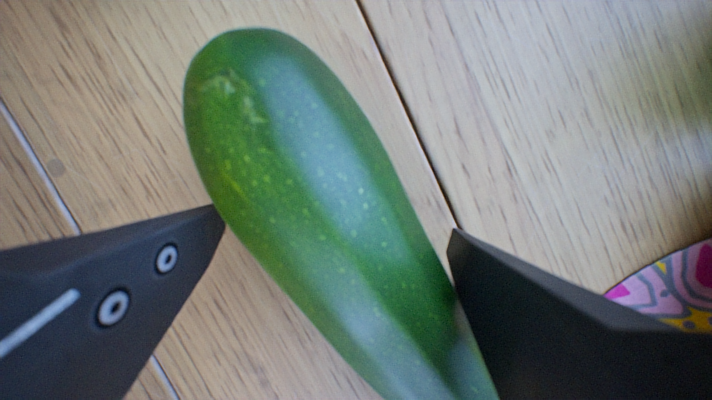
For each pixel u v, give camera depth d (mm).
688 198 123
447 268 125
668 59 117
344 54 116
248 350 129
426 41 116
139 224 70
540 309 65
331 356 129
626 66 117
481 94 118
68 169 120
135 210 122
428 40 116
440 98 118
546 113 119
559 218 123
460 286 95
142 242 63
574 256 125
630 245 125
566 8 115
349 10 114
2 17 114
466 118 119
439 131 119
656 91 118
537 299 66
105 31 114
